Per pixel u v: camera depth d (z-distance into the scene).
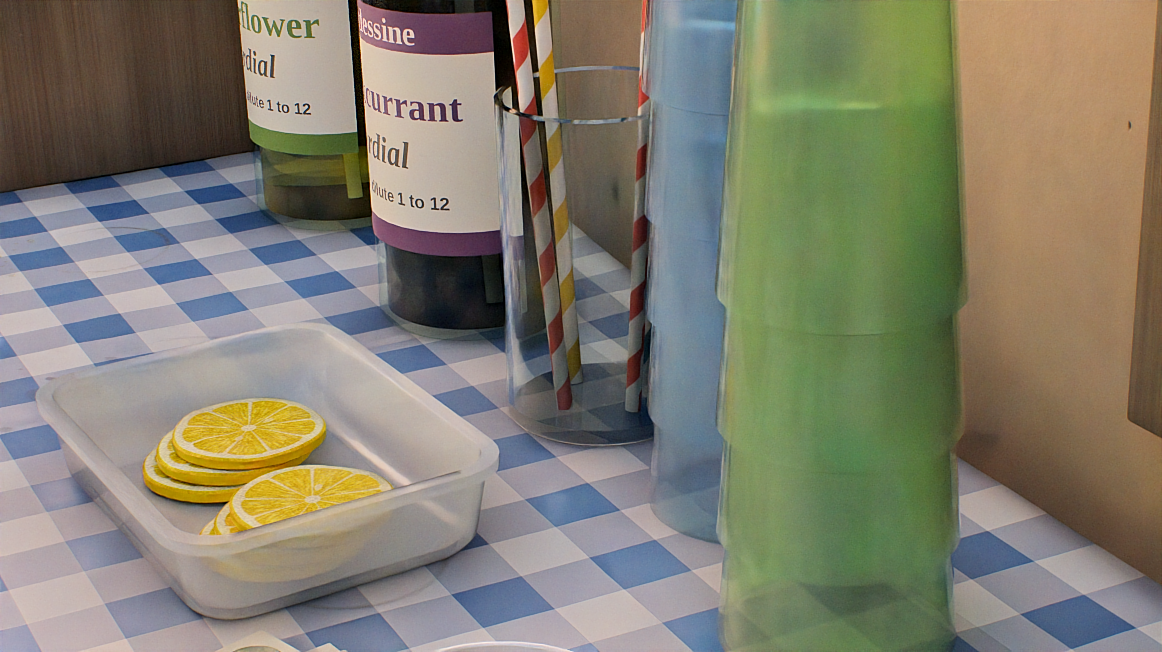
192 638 0.676
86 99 1.101
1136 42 0.713
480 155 0.862
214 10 1.116
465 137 0.858
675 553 0.719
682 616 0.680
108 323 0.927
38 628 0.685
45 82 1.088
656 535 0.731
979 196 0.809
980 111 0.798
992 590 0.690
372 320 0.922
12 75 1.080
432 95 0.853
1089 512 0.787
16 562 0.727
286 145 1.013
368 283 0.962
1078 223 0.759
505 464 0.787
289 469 0.747
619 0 1.040
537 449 0.798
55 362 0.888
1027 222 0.785
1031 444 0.811
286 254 1.001
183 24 1.111
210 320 0.928
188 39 1.115
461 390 0.849
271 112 1.011
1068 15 0.742
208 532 0.726
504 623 0.679
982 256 0.815
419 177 0.868
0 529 0.750
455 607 0.690
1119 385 0.756
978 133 0.802
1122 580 0.694
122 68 1.104
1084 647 0.656
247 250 1.008
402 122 0.863
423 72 0.850
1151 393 0.709
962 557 0.711
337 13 0.986
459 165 0.862
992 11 0.780
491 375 0.862
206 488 0.756
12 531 0.748
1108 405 0.764
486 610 0.688
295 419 0.786
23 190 1.100
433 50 0.846
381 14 0.852
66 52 1.088
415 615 0.685
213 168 1.127
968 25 0.794
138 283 0.971
